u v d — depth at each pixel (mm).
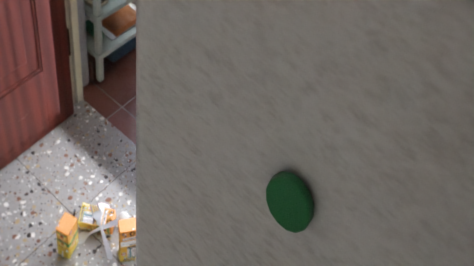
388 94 238
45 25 1604
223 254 375
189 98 329
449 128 226
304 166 290
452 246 249
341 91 254
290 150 292
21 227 1565
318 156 280
